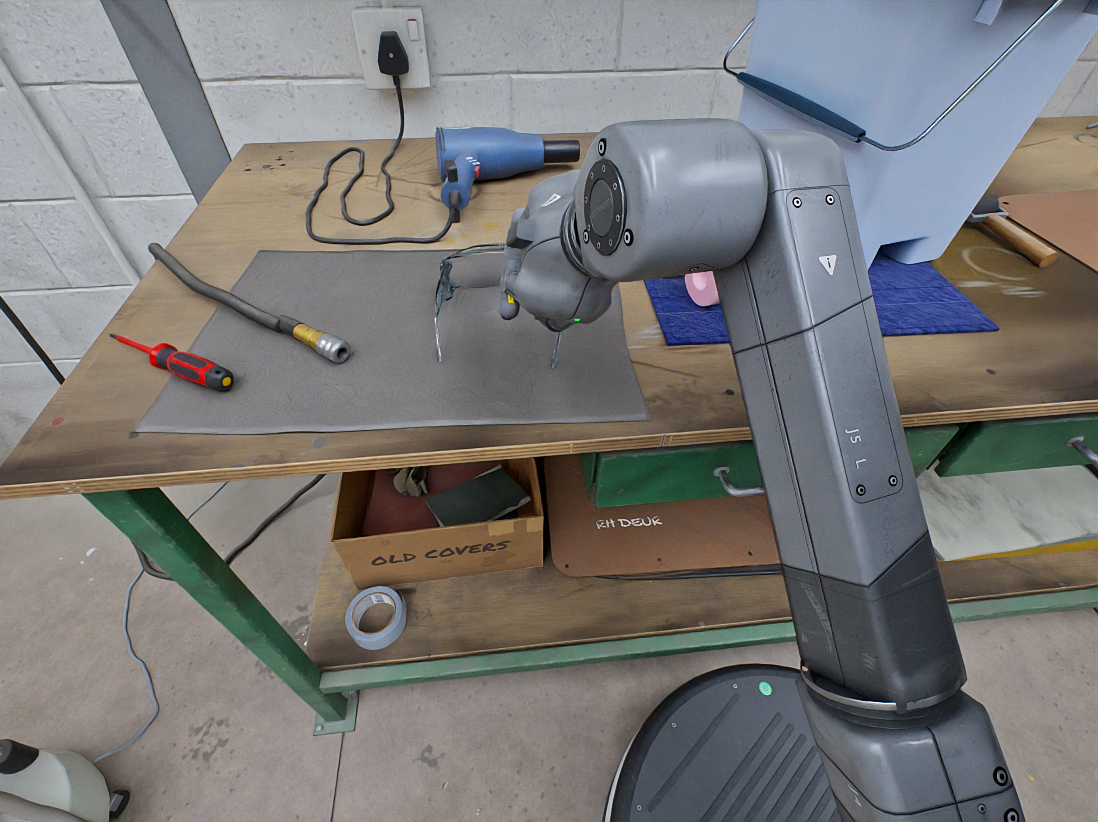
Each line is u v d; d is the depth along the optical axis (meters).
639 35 0.961
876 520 0.270
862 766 0.264
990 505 1.173
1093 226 0.791
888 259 0.719
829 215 0.279
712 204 0.256
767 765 0.857
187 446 0.491
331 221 0.795
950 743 0.258
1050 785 1.059
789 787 0.837
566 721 1.133
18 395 1.389
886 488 0.273
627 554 1.149
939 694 0.262
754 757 0.865
